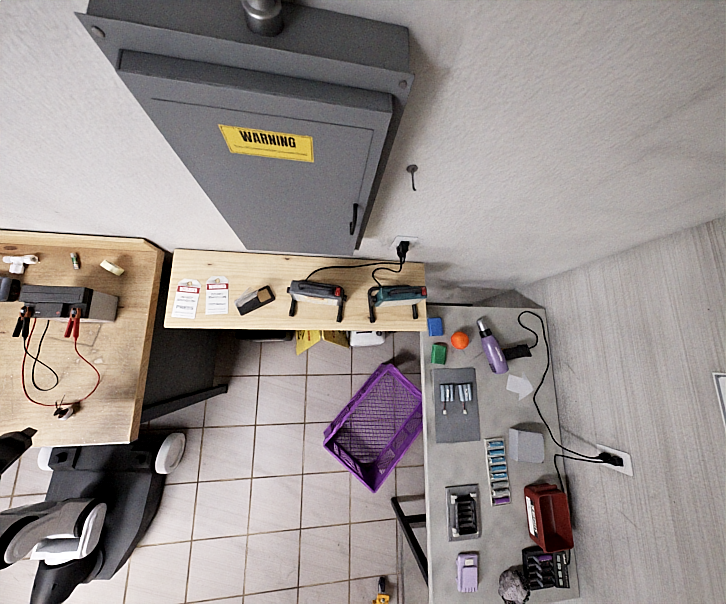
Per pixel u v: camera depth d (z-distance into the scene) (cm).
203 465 159.0
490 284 142.7
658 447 85.3
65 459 131.2
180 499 154.1
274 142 34.3
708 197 64.0
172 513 152.3
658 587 84.3
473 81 36.7
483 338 117.0
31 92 38.1
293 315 94.1
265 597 152.7
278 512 161.2
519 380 120.8
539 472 115.0
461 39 31.9
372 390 182.8
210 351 153.5
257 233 60.0
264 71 28.5
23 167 53.3
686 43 32.3
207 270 93.1
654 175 56.1
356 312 99.5
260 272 96.1
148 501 139.7
